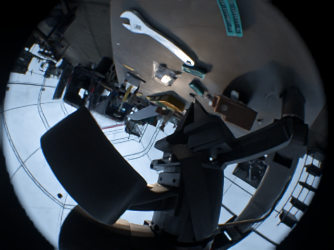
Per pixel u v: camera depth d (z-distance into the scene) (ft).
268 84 0.319
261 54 0.202
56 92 7.499
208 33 0.303
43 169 5.400
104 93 22.727
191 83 0.942
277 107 0.381
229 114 0.619
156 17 0.297
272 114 0.493
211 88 0.871
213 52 0.426
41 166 5.183
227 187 6.951
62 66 10.107
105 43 4.379
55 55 5.585
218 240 0.257
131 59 0.975
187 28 0.329
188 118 0.382
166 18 0.293
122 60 1.072
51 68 6.881
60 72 11.100
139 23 0.337
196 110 0.343
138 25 0.357
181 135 0.337
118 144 30.273
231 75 0.523
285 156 0.166
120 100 5.178
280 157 0.201
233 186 6.493
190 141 0.227
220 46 0.349
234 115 0.601
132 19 0.300
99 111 44.747
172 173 0.196
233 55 0.351
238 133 1.753
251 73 0.370
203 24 0.258
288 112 0.194
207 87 0.898
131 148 27.577
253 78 0.391
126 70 1.446
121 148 27.603
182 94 1.502
